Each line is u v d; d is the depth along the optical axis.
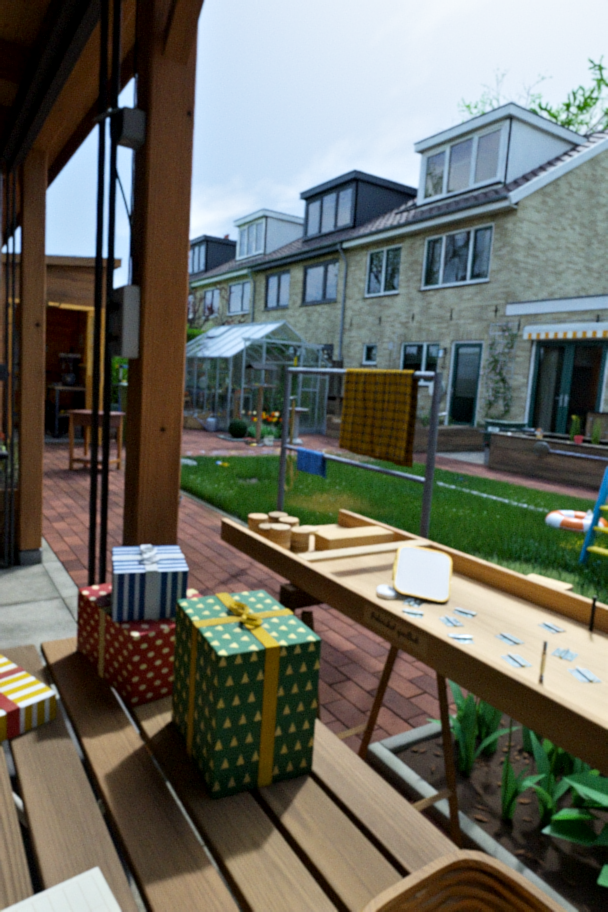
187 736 0.693
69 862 0.531
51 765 0.658
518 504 6.008
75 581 3.227
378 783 0.663
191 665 0.680
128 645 0.778
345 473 7.363
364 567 1.402
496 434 8.995
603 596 3.426
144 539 1.563
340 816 0.609
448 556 1.292
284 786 0.648
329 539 1.467
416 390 2.911
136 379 1.527
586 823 1.607
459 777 1.765
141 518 1.551
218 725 0.610
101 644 0.847
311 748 0.668
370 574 1.353
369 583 1.292
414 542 1.480
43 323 3.305
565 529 4.984
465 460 10.021
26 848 1.153
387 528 1.616
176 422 1.567
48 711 0.735
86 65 2.263
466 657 0.878
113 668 0.818
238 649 0.616
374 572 1.370
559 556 4.213
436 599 1.193
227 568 3.608
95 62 2.236
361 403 3.183
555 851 1.500
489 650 0.995
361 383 3.175
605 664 0.970
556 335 11.690
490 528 4.818
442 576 1.245
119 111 1.438
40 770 0.649
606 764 0.699
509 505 5.963
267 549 1.382
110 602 0.871
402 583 1.222
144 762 0.673
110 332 1.501
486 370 13.363
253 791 0.646
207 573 3.493
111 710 0.771
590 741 0.715
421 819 0.612
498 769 1.808
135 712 0.771
